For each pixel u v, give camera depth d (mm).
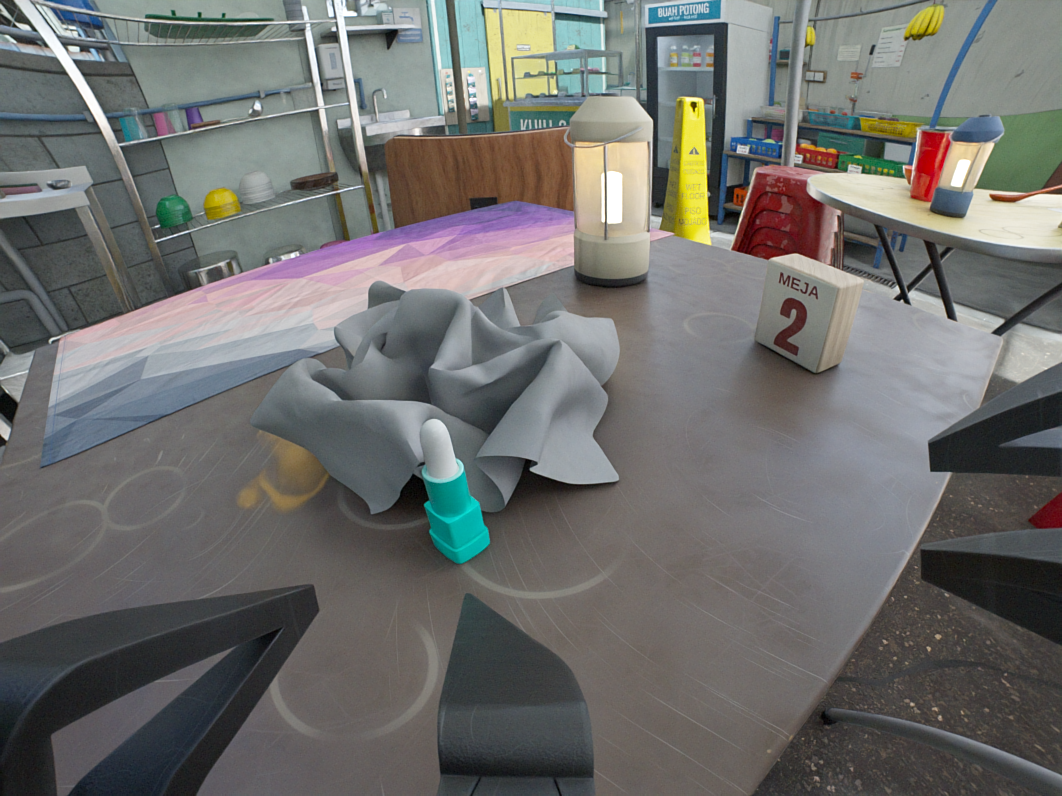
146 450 315
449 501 213
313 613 129
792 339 365
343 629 202
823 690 163
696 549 233
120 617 79
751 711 160
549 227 711
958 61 2171
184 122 1835
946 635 797
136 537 245
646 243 495
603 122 410
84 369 429
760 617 196
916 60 3521
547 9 4995
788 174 1412
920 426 296
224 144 1990
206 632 87
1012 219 830
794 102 1544
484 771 53
